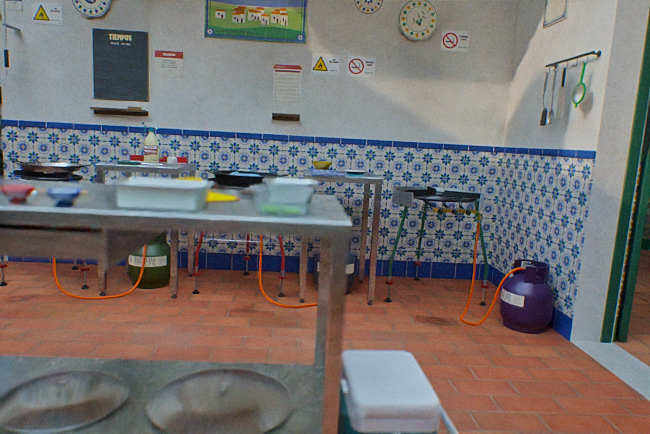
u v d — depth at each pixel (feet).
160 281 11.150
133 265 10.980
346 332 9.211
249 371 5.928
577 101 9.525
